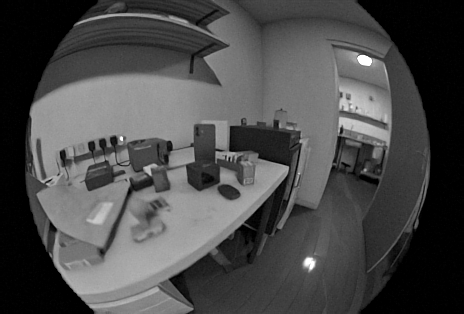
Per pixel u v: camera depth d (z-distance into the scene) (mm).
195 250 161
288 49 1011
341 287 265
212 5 355
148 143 410
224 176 414
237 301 427
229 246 893
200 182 317
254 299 432
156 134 624
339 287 277
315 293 342
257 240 628
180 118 715
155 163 446
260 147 612
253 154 532
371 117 1559
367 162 1655
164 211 232
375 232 426
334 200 1352
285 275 578
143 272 99
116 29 160
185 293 456
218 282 573
